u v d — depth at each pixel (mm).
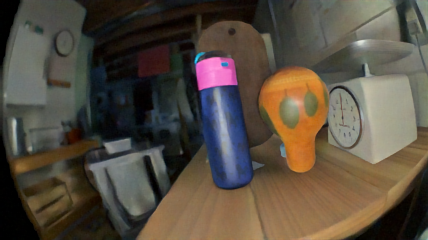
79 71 835
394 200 120
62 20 440
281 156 338
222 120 213
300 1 779
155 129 3347
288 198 174
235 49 450
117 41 1838
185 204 179
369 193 130
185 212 159
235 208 168
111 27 1291
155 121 2152
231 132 216
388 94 203
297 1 814
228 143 213
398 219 210
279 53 1331
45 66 303
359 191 143
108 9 1097
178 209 165
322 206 141
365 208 111
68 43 583
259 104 236
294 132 207
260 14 1691
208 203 183
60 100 548
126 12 1150
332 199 148
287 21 1030
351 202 129
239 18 2144
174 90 4261
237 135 221
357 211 111
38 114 281
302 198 167
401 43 177
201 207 172
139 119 5181
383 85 205
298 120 195
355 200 130
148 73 1477
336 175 200
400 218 204
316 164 258
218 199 193
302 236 103
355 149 238
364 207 112
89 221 463
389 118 197
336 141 296
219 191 216
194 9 1655
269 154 366
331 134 317
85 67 924
